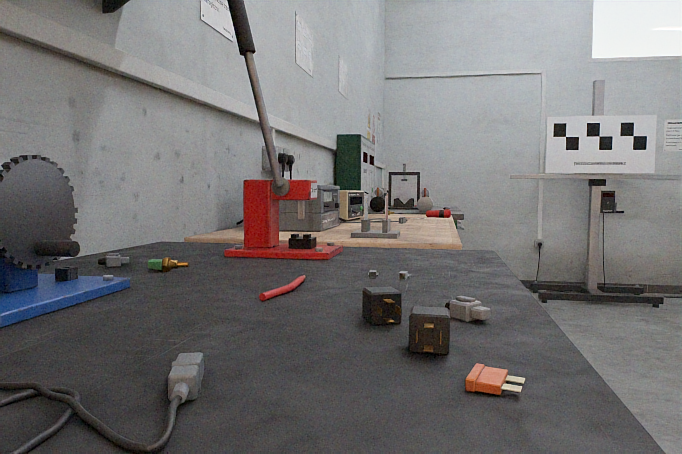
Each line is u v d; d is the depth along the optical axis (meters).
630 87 4.804
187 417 0.255
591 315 4.008
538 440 0.232
